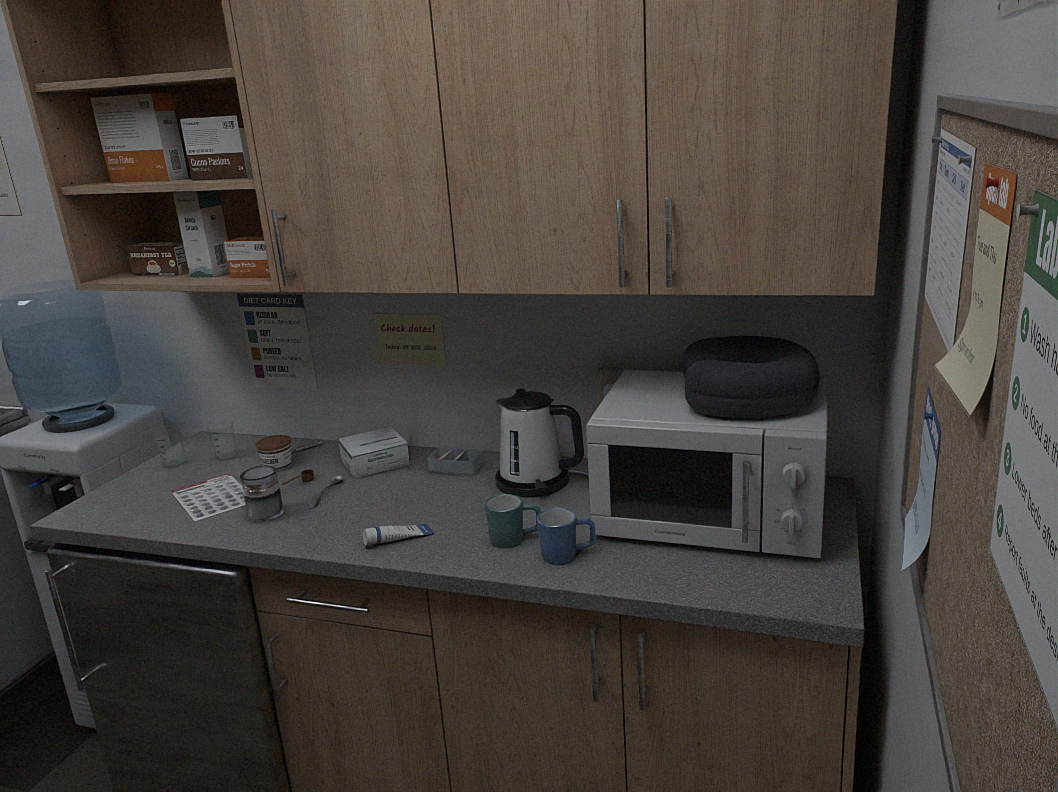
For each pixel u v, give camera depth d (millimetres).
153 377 2574
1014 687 584
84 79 2109
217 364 2479
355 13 1662
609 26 1520
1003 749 610
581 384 2127
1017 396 601
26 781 2499
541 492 1984
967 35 995
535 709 1778
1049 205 544
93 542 1982
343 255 1853
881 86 1417
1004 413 645
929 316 1091
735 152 1523
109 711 2177
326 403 2401
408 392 2301
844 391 1924
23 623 2720
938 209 1049
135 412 2501
